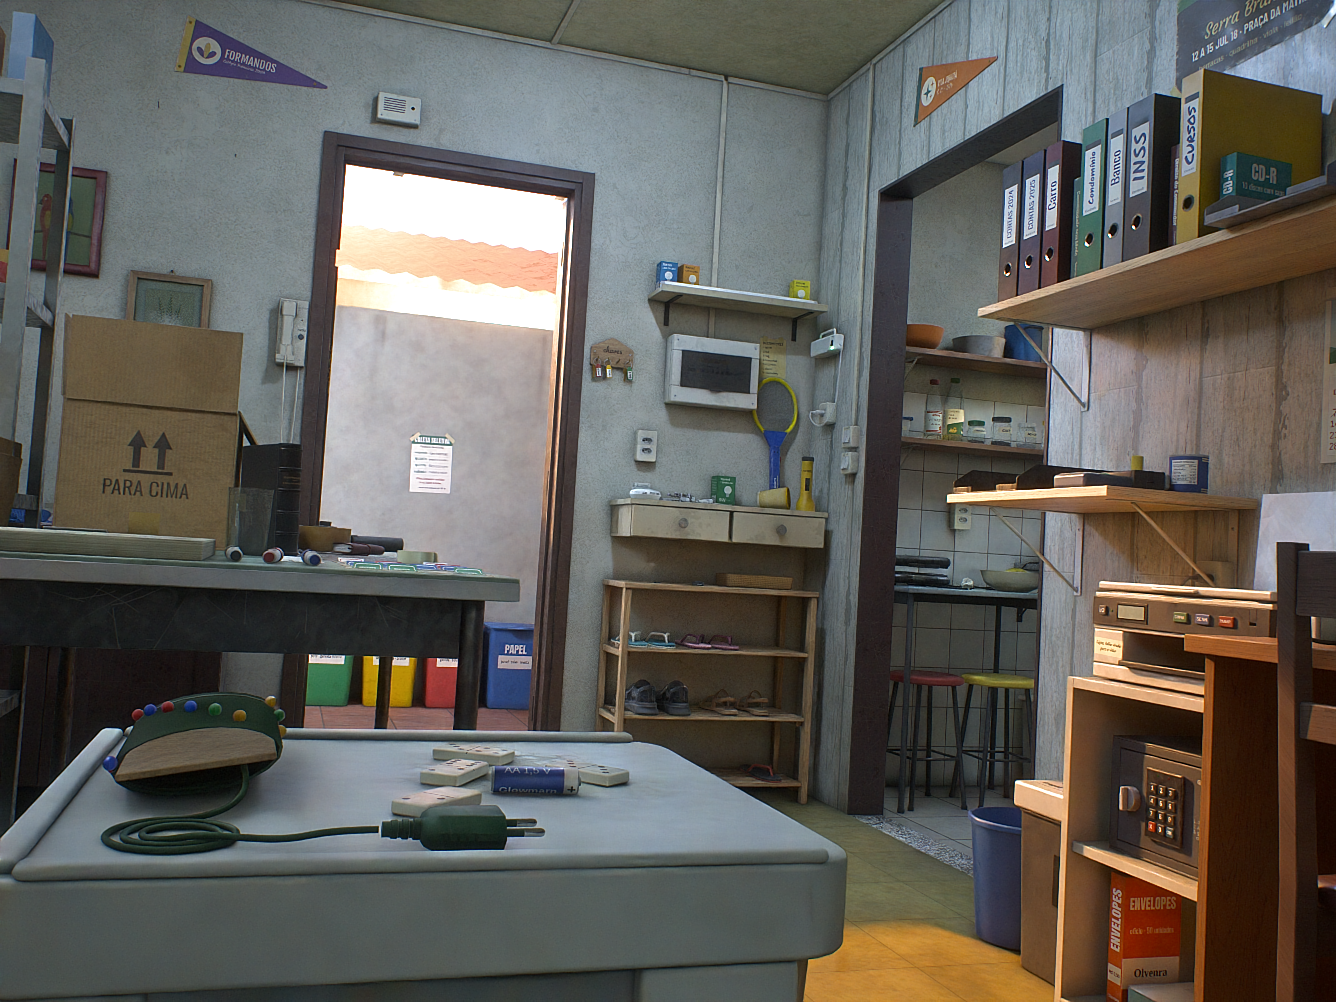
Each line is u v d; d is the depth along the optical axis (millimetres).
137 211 3725
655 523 3926
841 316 4227
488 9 3920
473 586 1367
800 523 4085
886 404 3982
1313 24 2302
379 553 2310
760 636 4314
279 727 687
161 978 466
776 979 544
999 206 4685
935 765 4513
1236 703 1676
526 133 4113
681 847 542
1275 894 1685
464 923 502
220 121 3809
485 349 6279
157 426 2017
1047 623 2963
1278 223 1969
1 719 3142
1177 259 2221
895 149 3927
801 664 4333
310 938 483
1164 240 2287
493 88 4084
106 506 1987
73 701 3199
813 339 4419
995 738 4524
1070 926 2132
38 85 2067
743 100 4366
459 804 610
